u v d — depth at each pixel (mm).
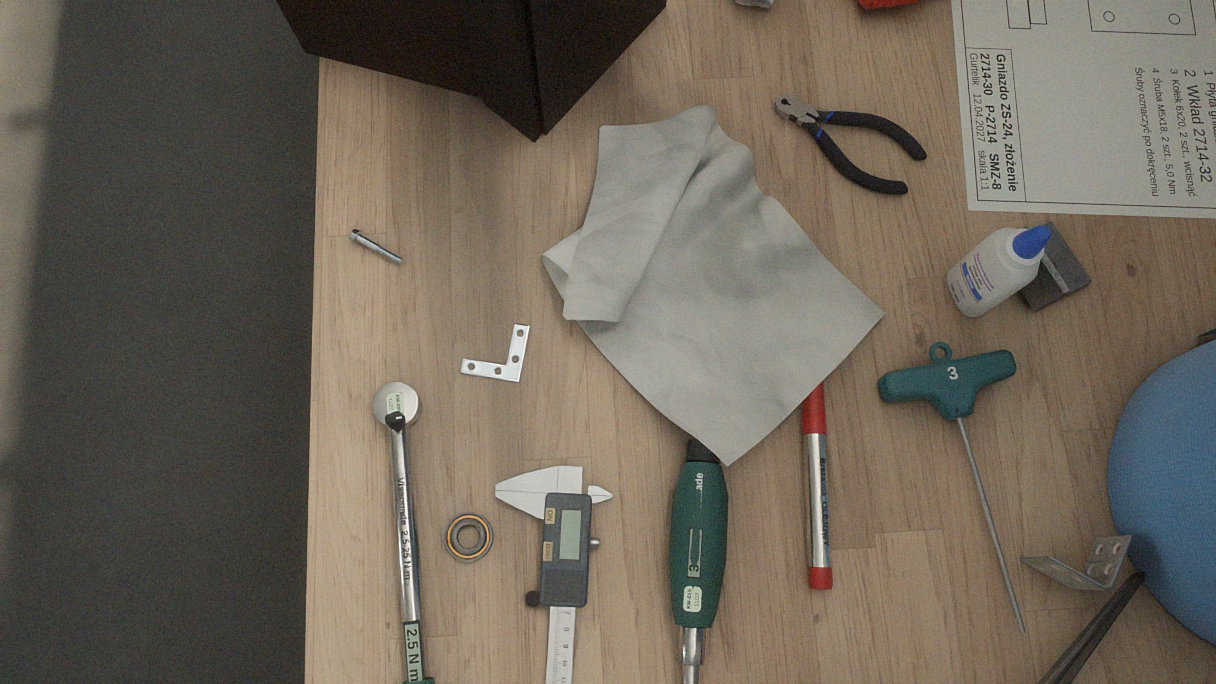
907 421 612
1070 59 681
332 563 586
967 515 596
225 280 1556
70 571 1432
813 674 570
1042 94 674
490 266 638
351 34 632
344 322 627
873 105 671
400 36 616
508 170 656
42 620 1413
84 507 1458
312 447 605
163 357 1521
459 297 632
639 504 597
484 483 600
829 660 573
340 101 670
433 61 637
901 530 593
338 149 660
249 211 1588
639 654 573
